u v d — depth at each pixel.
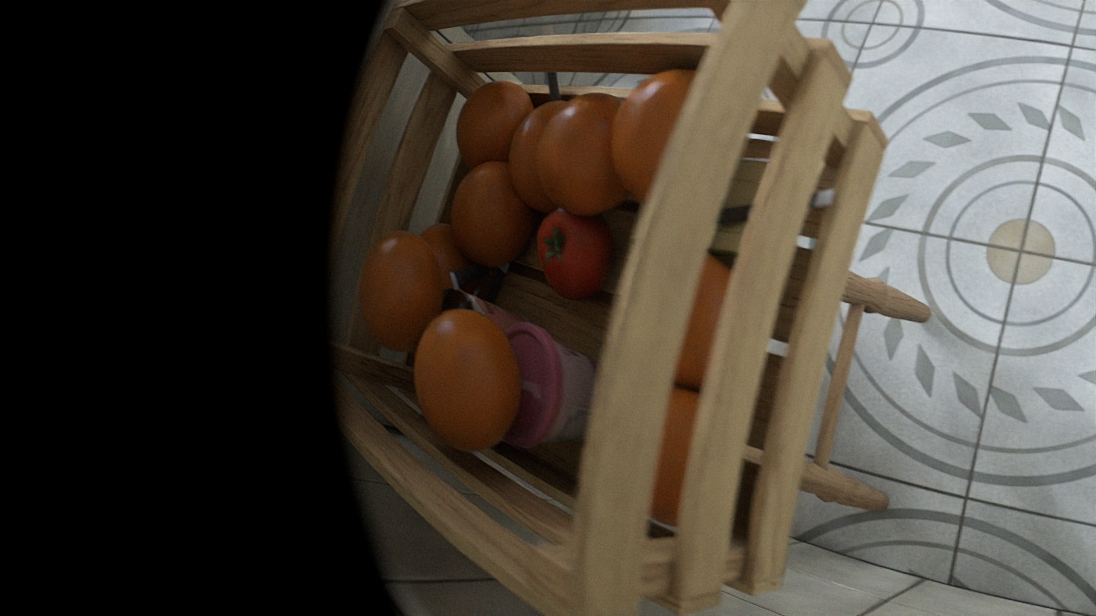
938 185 0.902
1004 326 0.858
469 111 0.333
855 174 0.373
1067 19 0.966
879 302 0.706
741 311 0.275
